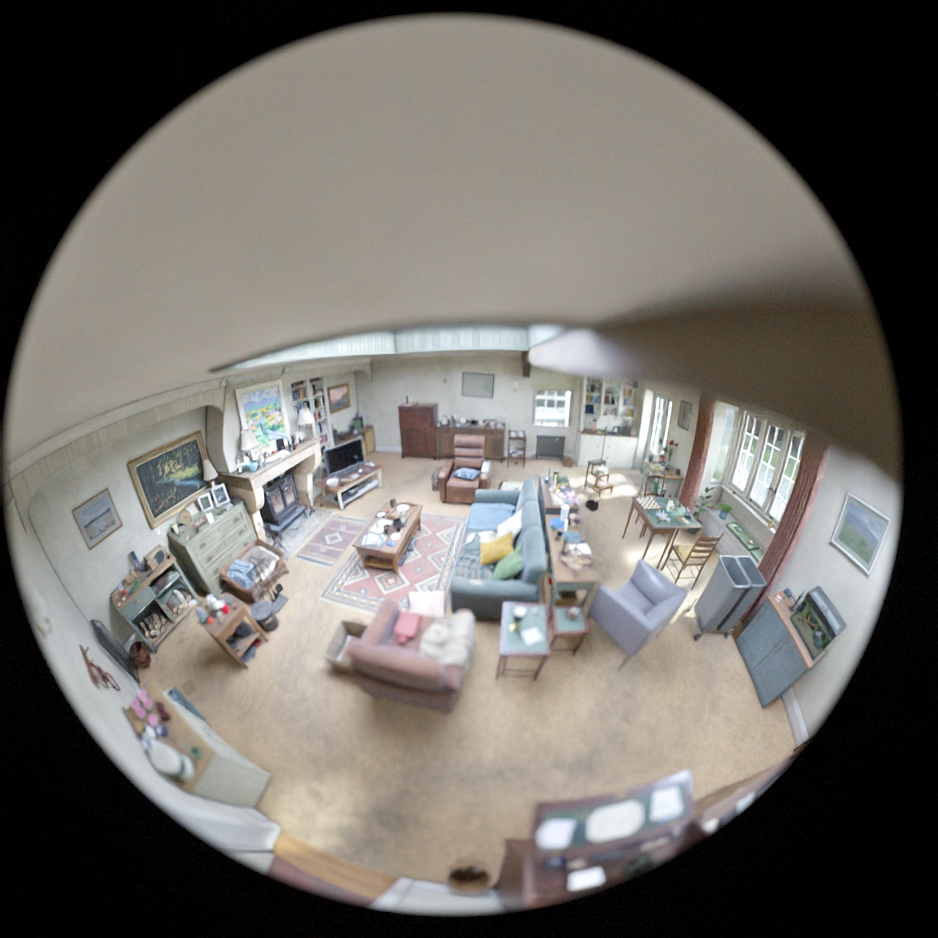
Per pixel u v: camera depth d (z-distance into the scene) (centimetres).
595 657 200.8
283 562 310.1
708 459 330.3
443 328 107.6
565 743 125.9
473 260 34.2
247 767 65.7
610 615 194.8
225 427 284.8
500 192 15.4
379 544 320.6
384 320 91.1
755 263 10.8
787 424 14.6
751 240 8.0
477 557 300.0
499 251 30.1
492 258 33.1
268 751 100.3
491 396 668.9
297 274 30.4
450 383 677.3
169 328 29.8
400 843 49.4
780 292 10.5
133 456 172.9
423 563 354.0
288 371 400.1
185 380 148.0
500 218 20.5
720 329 24.9
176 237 9.2
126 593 126.3
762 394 18.4
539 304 65.4
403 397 714.0
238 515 299.1
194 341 48.0
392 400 722.8
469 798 90.7
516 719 155.7
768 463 225.7
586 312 68.3
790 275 7.7
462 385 671.3
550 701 167.1
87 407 49.3
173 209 5.9
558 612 217.9
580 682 178.9
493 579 259.1
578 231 20.9
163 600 191.4
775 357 14.8
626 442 598.8
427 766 118.1
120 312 13.1
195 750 43.0
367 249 27.1
